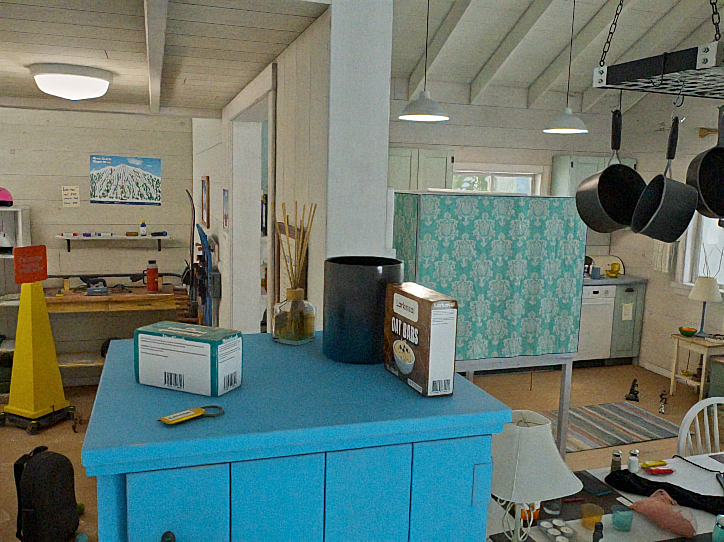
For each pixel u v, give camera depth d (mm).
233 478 756
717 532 1863
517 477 1734
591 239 6882
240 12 1252
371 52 1209
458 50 5673
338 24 1182
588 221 1882
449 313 853
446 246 3304
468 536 871
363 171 1238
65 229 5271
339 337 1008
